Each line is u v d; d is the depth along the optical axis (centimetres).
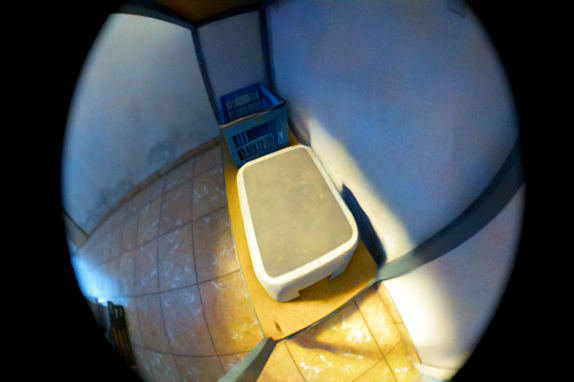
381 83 24.5
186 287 48.1
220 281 52.4
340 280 38.7
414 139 21.9
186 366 21.6
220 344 34.6
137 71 37.5
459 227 11.2
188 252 59.0
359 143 39.4
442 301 15.7
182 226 67.5
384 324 36.9
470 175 10.9
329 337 38.2
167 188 84.6
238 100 94.1
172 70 54.8
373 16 16.8
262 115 55.6
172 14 15.8
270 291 24.7
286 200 31.1
